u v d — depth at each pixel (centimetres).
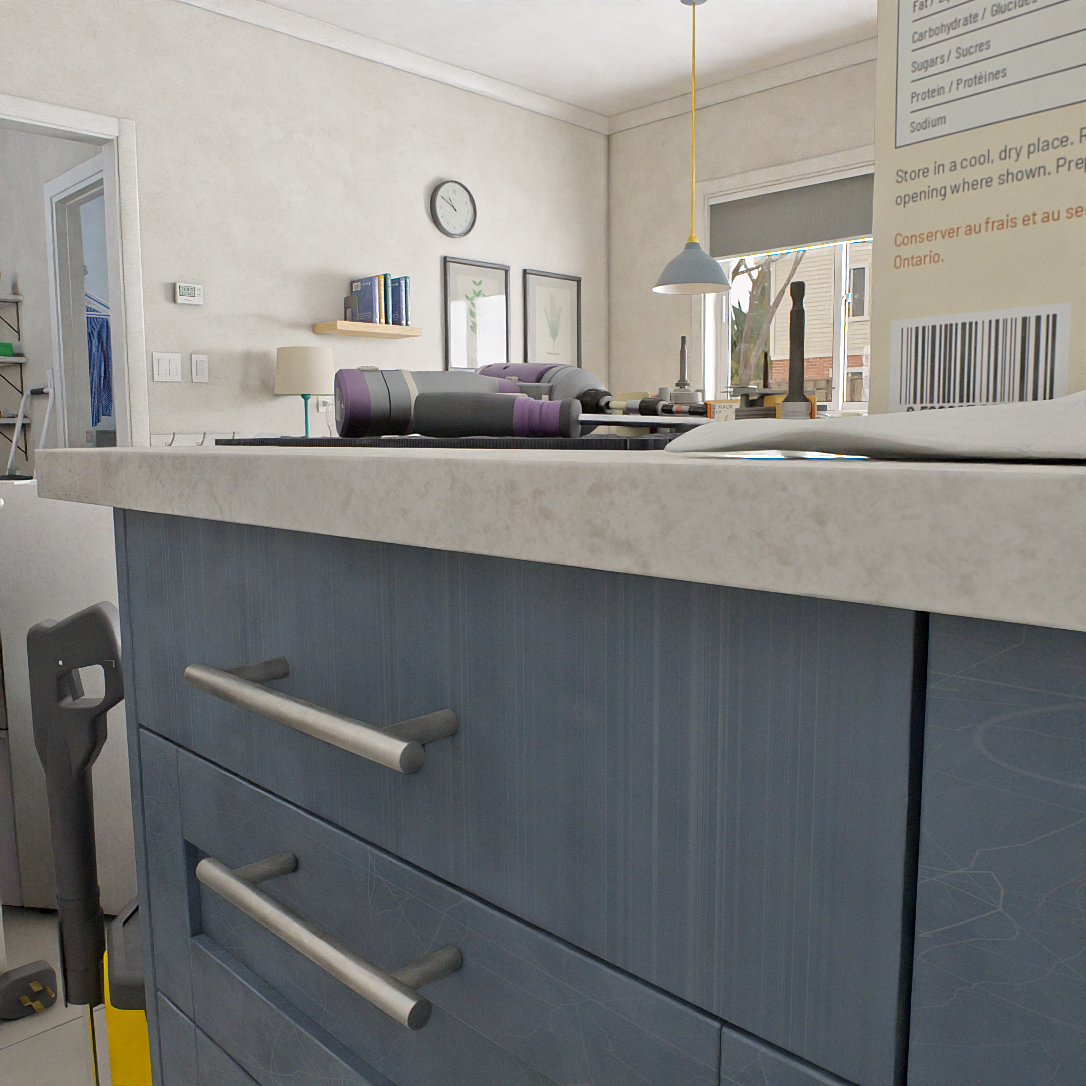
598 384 73.6
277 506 41.3
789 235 491.0
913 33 48.5
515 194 518.2
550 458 31.1
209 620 52.5
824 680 26.3
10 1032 148.4
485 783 37.0
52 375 477.0
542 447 45.7
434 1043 42.6
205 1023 58.0
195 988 58.6
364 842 43.7
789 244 492.0
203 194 396.1
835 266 484.1
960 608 21.0
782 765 27.5
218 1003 56.4
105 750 177.4
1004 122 45.2
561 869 34.4
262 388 422.1
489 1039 39.7
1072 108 42.8
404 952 42.0
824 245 478.0
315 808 46.2
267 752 49.1
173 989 61.0
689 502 25.9
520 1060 38.4
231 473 44.0
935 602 21.4
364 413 68.2
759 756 28.0
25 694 178.8
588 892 33.5
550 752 34.3
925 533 21.4
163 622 56.8
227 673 44.1
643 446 42.0
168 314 389.9
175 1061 62.0
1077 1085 22.4
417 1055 43.6
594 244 565.0
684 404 77.9
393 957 42.7
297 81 422.0
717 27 431.0
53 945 174.3
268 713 40.2
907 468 21.6
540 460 29.8
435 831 39.5
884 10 49.7
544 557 30.1
